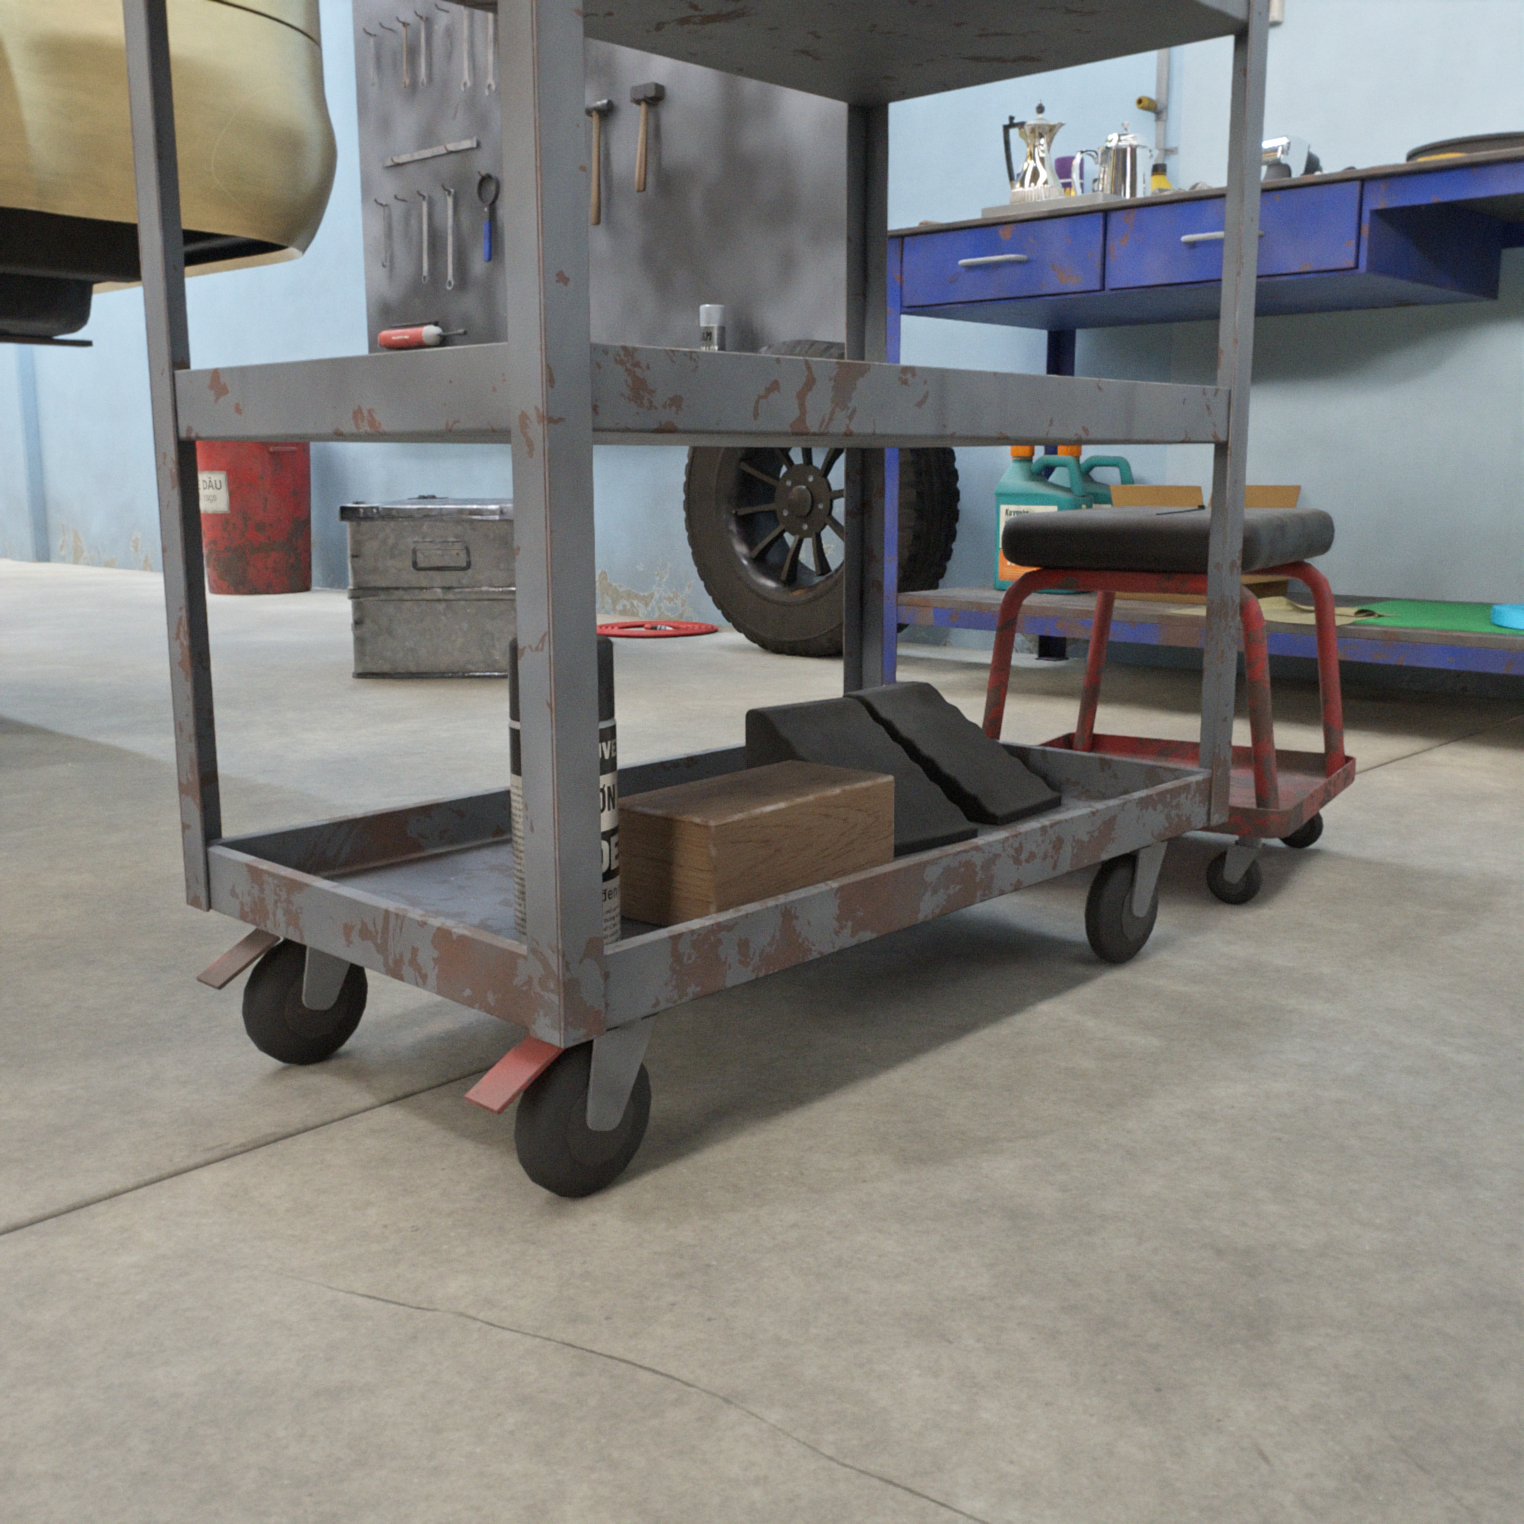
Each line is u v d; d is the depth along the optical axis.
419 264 4.961
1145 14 1.223
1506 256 2.836
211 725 1.124
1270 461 3.189
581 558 0.815
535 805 0.836
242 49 2.199
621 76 4.244
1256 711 1.501
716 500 3.686
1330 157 3.026
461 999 0.915
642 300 4.304
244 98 2.215
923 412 1.012
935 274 2.903
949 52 1.334
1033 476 3.143
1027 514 1.588
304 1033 1.133
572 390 0.797
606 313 4.408
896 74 1.409
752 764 1.339
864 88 1.461
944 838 1.274
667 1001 0.907
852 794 1.116
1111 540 1.528
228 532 5.288
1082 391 1.143
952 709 1.471
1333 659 1.750
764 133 3.929
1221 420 1.298
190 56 2.138
